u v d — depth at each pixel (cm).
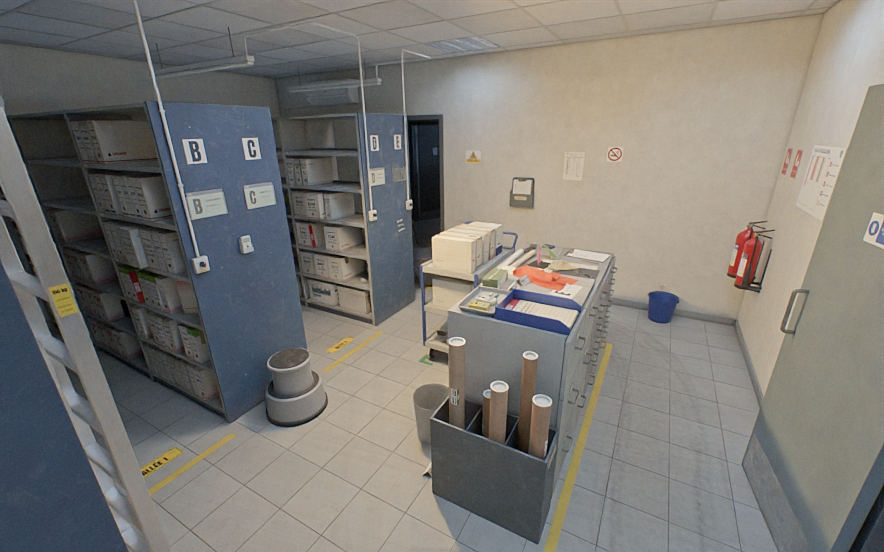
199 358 260.7
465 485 197.9
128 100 433.8
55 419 105.4
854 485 139.0
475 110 450.3
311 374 276.1
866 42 215.5
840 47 250.8
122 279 281.6
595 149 401.2
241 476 225.8
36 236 102.0
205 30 317.4
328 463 233.9
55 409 105.1
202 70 336.1
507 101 429.5
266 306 276.6
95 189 257.8
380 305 397.8
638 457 234.9
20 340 96.9
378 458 236.9
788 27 306.2
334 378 315.2
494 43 377.9
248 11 270.4
